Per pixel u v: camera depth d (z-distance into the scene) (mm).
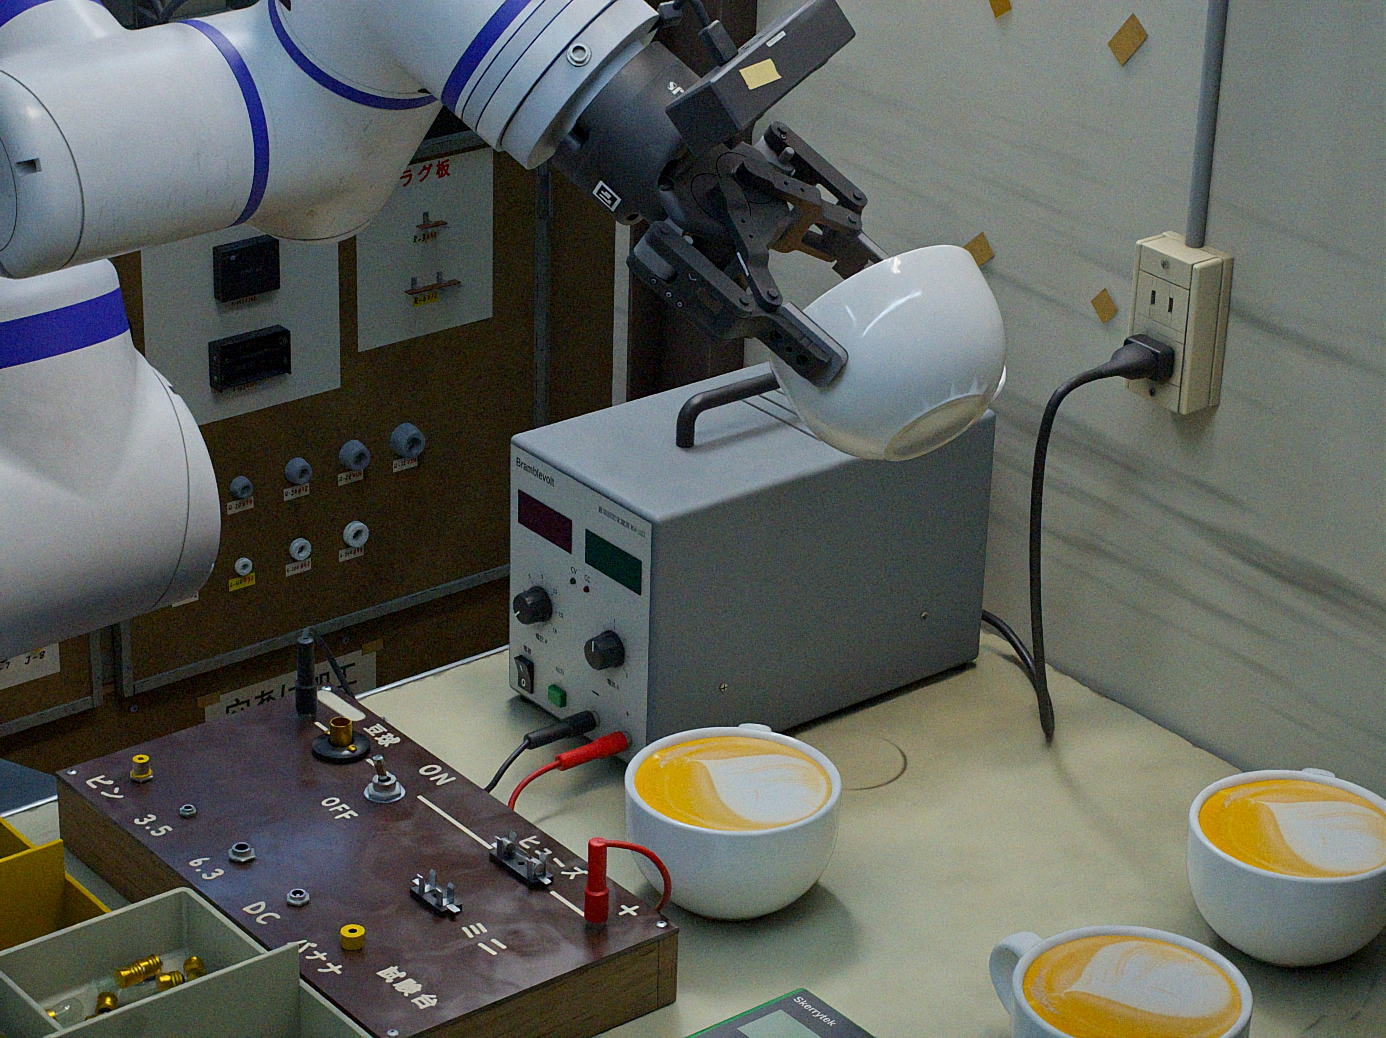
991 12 1861
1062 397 1747
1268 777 1712
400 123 1621
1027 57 1847
